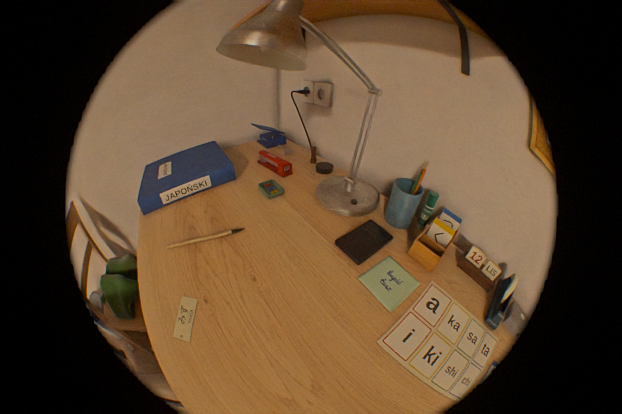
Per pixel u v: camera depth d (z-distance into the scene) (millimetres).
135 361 401
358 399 156
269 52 259
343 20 388
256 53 257
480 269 296
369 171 580
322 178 595
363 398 157
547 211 135
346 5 272
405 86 373
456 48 208
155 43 323
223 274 321
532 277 173
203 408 106
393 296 297
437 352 196
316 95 615
